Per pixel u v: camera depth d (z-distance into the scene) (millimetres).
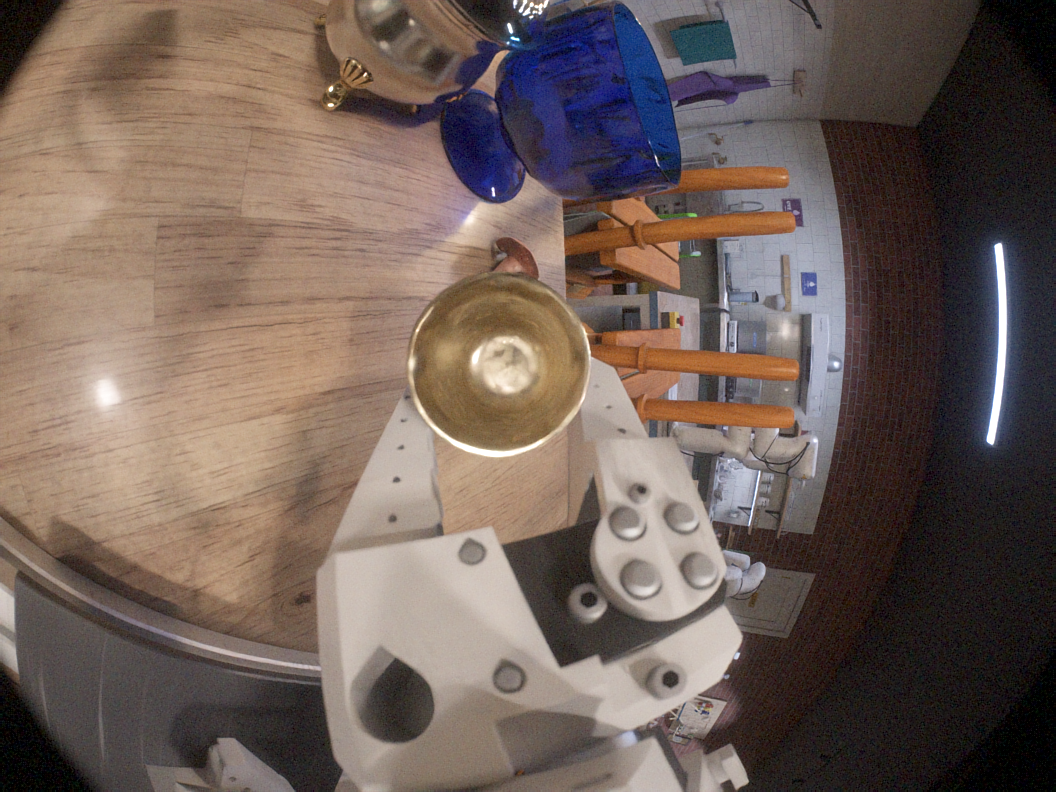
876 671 1424
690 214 1801
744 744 2817
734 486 2944
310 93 116
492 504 256
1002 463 766
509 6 84
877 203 1811
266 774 53
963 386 1328
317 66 114
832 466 2378
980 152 622
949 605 896
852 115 1651
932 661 779
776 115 2085
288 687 83
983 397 1056
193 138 79
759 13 1038
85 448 59
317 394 146
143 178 67
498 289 86
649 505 56
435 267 199
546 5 96
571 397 84
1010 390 754
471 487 237
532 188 271
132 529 72
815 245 2246
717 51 1442
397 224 174
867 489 2171
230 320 110
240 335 115
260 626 113
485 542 53
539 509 312
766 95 1852
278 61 97
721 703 3037
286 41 95
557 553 56
